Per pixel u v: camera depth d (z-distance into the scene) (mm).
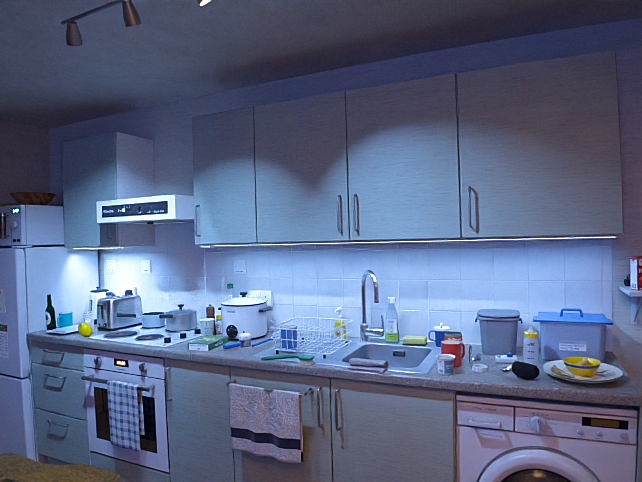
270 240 2291
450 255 2231
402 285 2333
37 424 2715
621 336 1931
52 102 2843
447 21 1928
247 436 1979
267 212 2296
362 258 2421
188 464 2210
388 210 2036
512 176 1817
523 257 2091
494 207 1849
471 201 1886
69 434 2587
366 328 2296
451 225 1922
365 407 1820
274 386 1995
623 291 1825
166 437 2262
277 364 1963
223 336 2361
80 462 2553
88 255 3154
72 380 2561
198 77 2529
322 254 2518
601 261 1957
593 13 1843
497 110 1836
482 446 1650
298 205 2223
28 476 983
